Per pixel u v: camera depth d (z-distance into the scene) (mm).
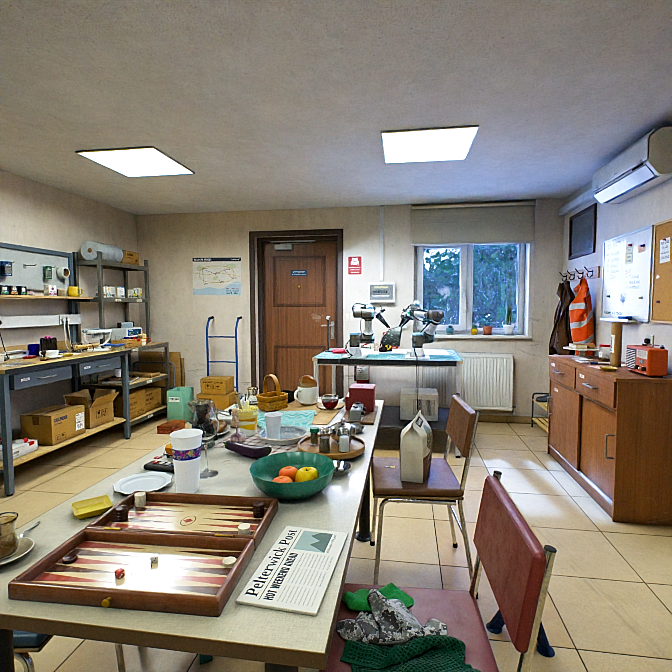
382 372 4888
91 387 4270
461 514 1875
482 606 1836
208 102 2348
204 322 5178
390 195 4341
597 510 2691
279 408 2206
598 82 2149
